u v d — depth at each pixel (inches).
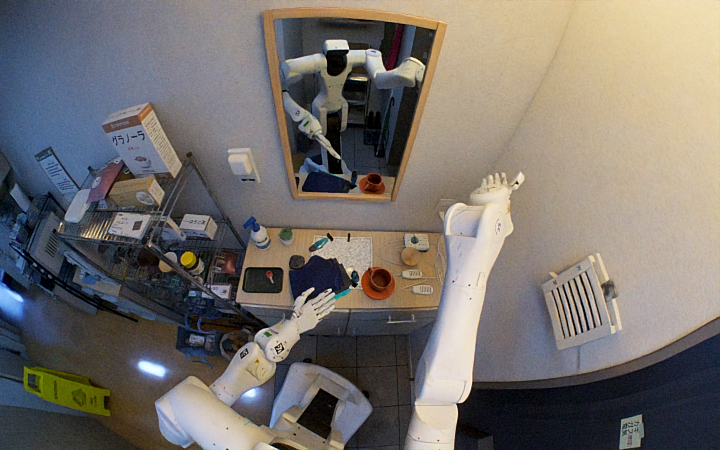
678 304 4.67
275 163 29.38
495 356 26.09
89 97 15.49
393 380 59.57
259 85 20.32
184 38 14.68
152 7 10.70
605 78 10.31
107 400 39.21
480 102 21.80
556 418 17.13
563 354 15.44
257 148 27.12
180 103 20.50
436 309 36.46
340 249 40.02
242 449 9.31
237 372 19.57
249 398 53.12
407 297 36.27
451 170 30.67
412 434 12.69
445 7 14.15
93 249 27.93
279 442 12.47
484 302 30.62
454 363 13.62
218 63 17.68
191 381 12.98
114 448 23.79
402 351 64.43
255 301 33.94
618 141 10.74
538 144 20.65
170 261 22.09
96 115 18.10
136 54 14.15
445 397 13.43
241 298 33.93
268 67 18.84
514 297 24.33
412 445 12.00
